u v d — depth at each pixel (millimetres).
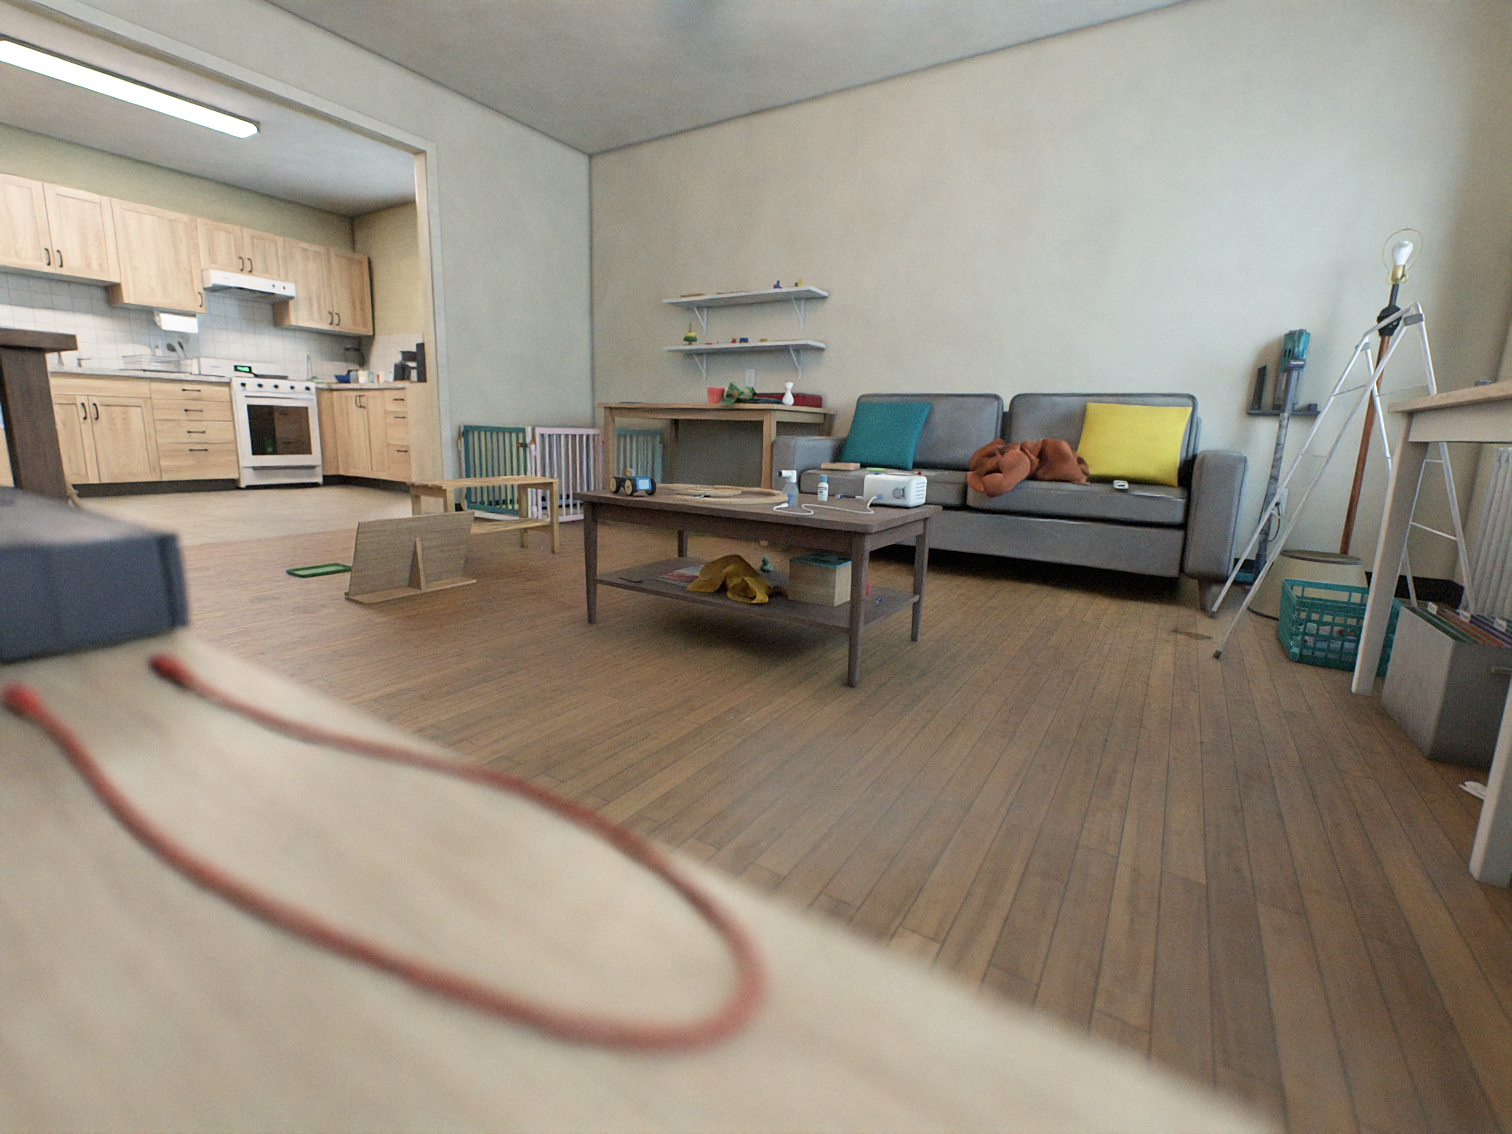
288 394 5757
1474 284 2652
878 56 3511
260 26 3197
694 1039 144
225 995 154
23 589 343
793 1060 143
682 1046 145
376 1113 129
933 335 3792
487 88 3975
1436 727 1385
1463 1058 713
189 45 2991
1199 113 3030
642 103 4102
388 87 3711
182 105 4192
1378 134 2736
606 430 4218
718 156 4362
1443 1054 717
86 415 4734
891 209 3819
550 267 4762
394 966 161
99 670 344
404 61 3702
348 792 239
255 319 6054
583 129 4489
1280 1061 704
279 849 207
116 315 5279
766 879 963
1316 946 867
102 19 2744
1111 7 3056
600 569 2985
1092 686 1753
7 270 4713
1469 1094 674
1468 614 1488
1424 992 798
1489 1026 754
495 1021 150
